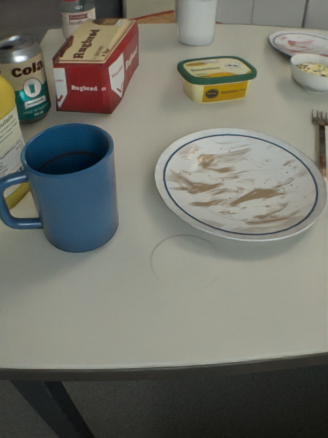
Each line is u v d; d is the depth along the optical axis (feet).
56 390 1.541
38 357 0.949
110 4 9.091
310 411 3.061
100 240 1.176
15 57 1.472
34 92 1.630
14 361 0.938
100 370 0.943
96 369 0.944
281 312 1.040
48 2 12.251
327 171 1.480
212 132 1.563
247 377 3.319
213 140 1.542
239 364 0.955
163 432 2.986
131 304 1.065
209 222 1.221
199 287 1.104
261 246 1.209
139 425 3.029
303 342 0.973
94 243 1.169
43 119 1.756
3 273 1.136
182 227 1.268
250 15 8.467
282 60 2.273
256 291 1.091
